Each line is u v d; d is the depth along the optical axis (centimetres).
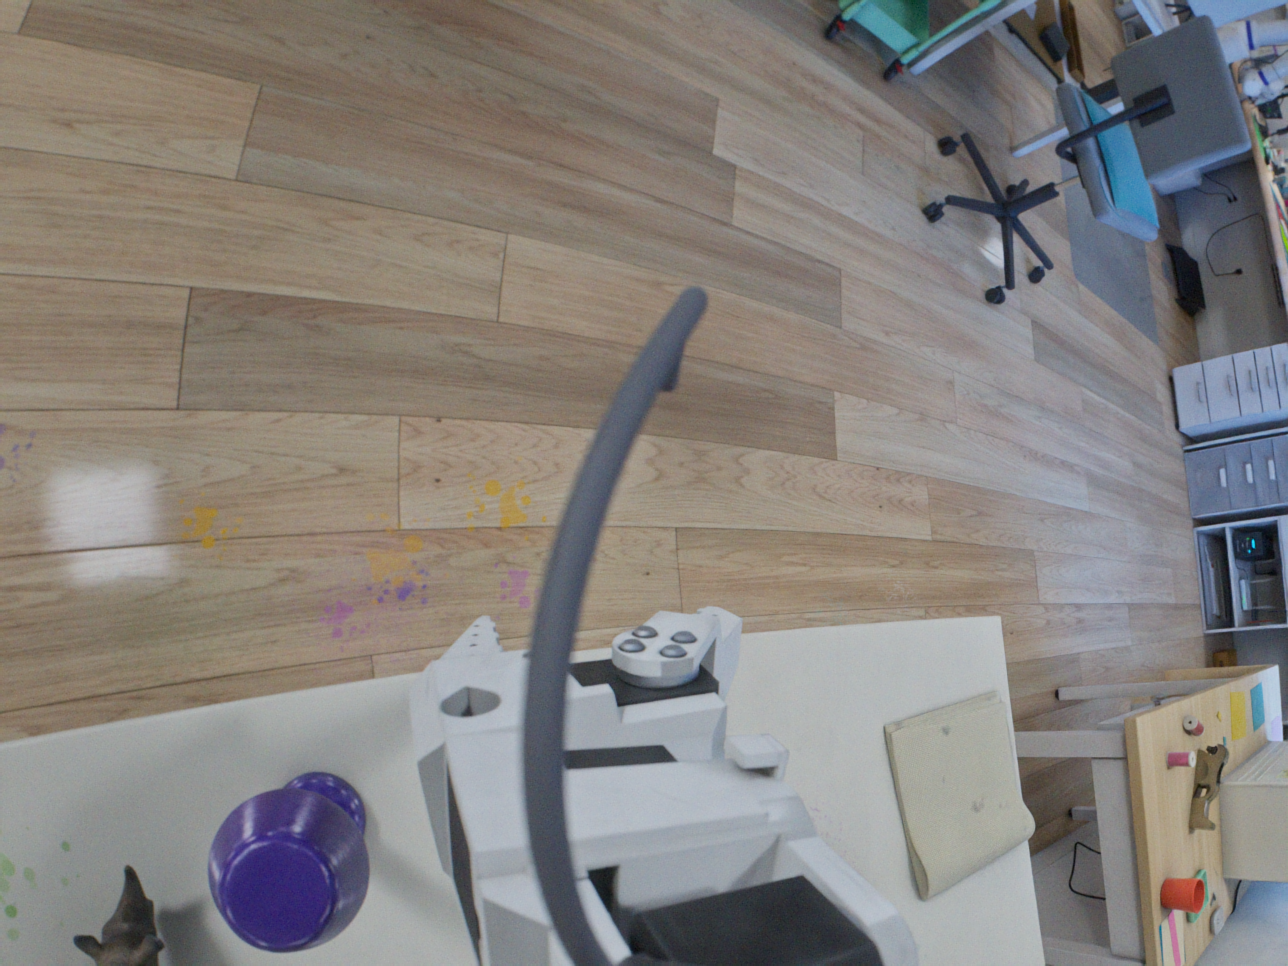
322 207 37.9
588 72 65.0
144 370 24.6
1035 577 206.3
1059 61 158.8
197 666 36.0
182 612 33.8
